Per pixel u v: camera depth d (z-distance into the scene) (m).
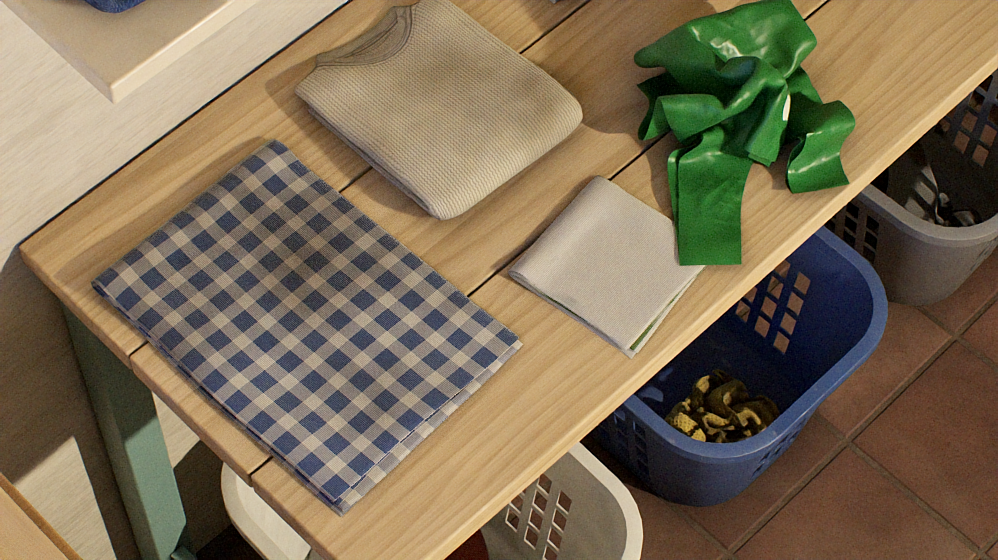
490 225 1.962
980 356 2.823
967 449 2.744
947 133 2.957
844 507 2.698
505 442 1.839
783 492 2.709
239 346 1.883
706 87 1.989
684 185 1.976
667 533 2.677
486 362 1.873
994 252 2.913
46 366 2.124
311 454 1.822
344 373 1.869
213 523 2.644
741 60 1.952
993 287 2.881
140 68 1.479
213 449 1.858
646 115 1.987
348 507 1.802
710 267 1.938
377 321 1.898
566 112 1.993
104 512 2.412
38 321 2.062
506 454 1.832
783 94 1.952
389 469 1.820
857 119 2.032
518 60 2.026
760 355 2.812
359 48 2.071
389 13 2.097
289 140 2.014
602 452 2.741
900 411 2.775
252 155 1.991
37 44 1.790
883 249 2.748
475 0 2.110
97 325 1.902
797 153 1.979
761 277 1.960
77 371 2.175
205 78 2.014
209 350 1.878
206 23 1.503
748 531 2.681
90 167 1.964
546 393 1.865
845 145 2.015
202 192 1.971
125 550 2.511
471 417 1.852
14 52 1.773
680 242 1.945
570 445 1.862
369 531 1.791
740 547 2.668
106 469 2.352
